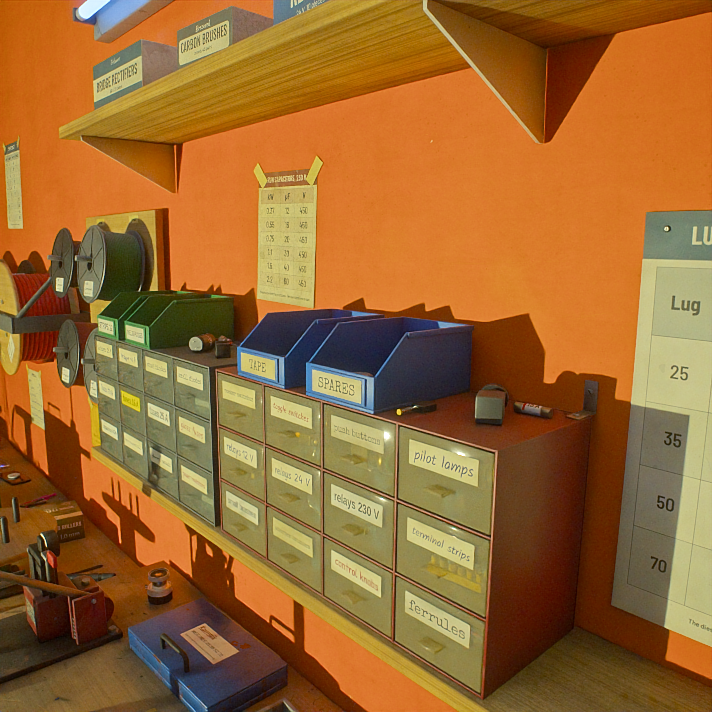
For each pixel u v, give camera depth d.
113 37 1.320
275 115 0.909
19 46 1.900
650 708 0.512
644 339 0.551
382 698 0.892
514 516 0.517
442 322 0.707
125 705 0.940
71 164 1.627
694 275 0.513
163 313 0.964
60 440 1.967
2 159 2.173
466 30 0.509
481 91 0.657
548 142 0.606
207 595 1.285
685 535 0.541
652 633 0.578
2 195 2.218
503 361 0.675
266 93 0.778
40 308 1.562
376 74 0.690
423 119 0.721
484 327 0.689
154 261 1.234
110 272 1.205
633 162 0.547
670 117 0.518
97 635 1.088
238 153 1.018
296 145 0.902
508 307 0.663
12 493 1.966
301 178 0.900
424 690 0.823
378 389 0.592
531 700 0.525
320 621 0.987
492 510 0.497
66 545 1.627
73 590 1.060
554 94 0.595
